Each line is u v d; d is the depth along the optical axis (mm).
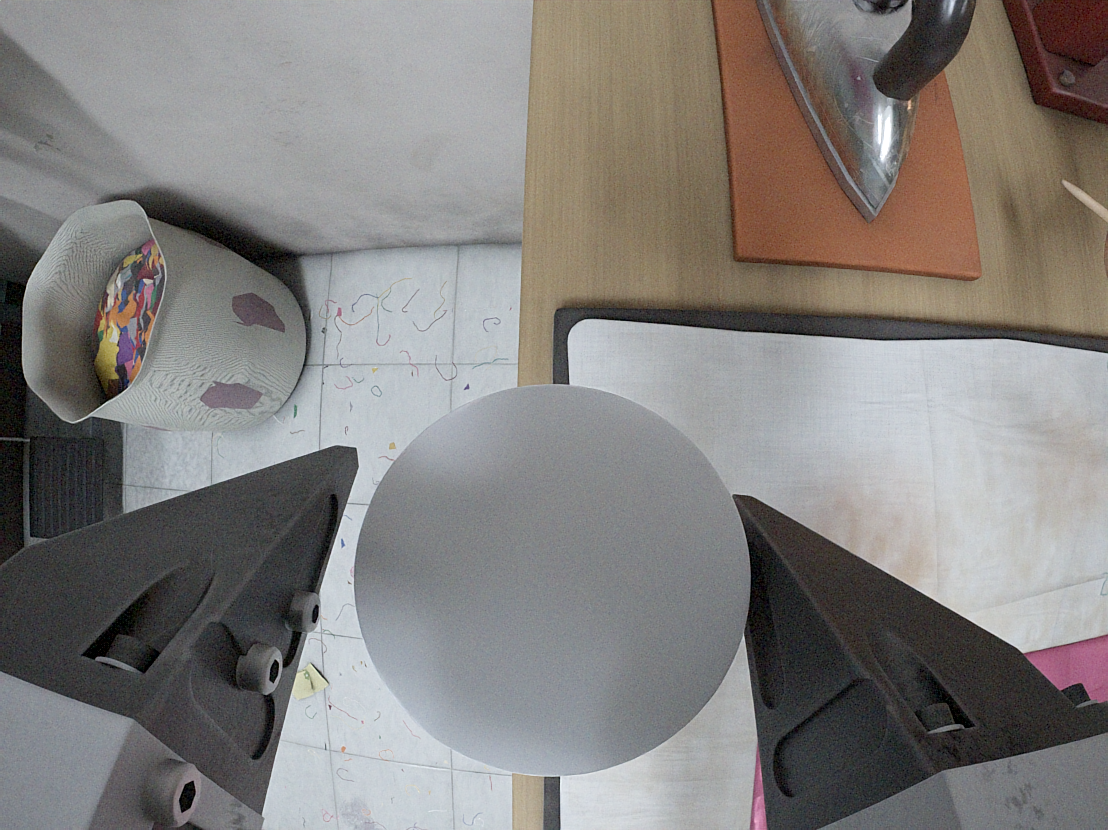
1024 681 53
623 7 299
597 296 292
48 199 733
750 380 268
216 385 854
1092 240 268
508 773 1068
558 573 84
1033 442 253
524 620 83
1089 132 270
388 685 81
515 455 87
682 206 291
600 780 264
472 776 1073
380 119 645
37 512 1023
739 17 281
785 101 277
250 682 54
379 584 84
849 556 82
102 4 361
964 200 266
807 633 68
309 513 74
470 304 1118
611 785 263
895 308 278
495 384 1107
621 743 80
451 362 1116
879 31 216
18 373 1189
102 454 1066
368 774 1091
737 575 84
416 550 85
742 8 281
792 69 266
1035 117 274
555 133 298
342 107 610
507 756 80
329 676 1108
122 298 865
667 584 84
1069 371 252
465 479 86
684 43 295
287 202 879
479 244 1123
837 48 230
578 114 298
